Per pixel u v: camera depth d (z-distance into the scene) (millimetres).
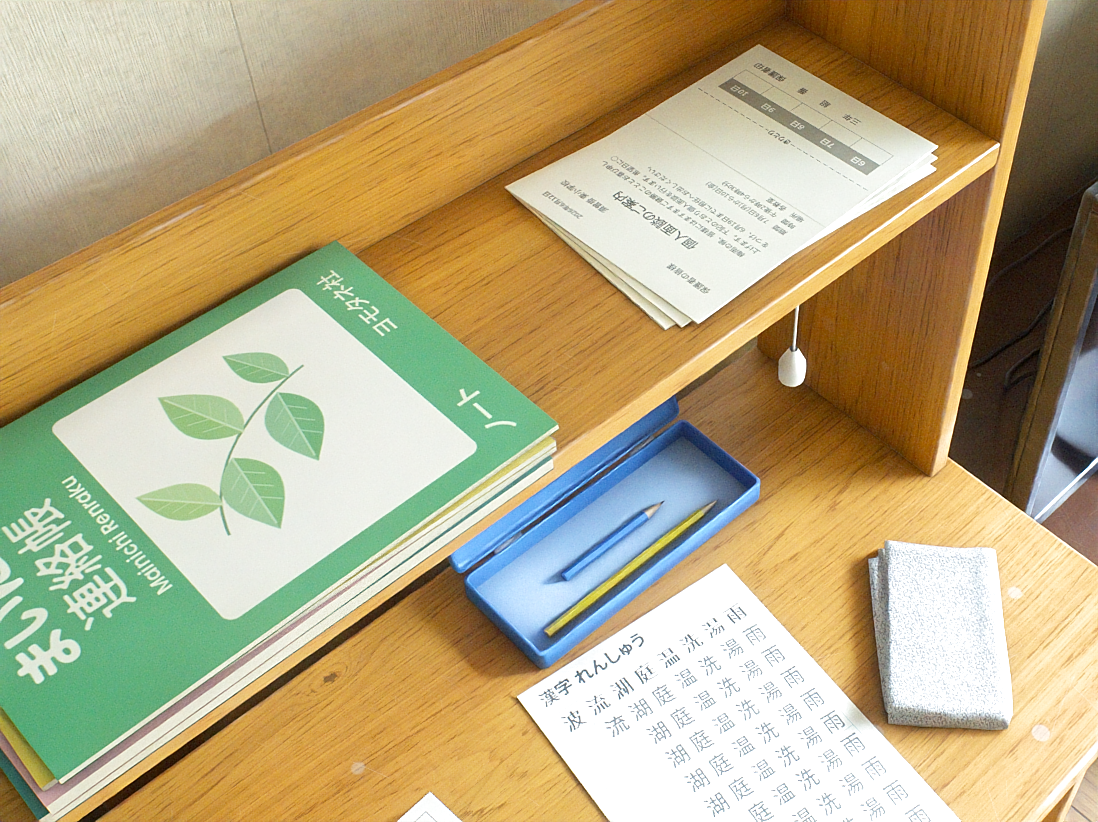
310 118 836
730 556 1058
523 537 1036
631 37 845
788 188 822
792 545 1067
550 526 1056
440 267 771
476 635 1002
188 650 578
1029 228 1717
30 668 569
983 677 983
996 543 1077
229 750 935
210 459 645
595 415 704
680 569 1048
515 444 659
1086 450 1333
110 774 557
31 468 637
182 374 679
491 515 671
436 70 889
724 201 812
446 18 872
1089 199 1033
